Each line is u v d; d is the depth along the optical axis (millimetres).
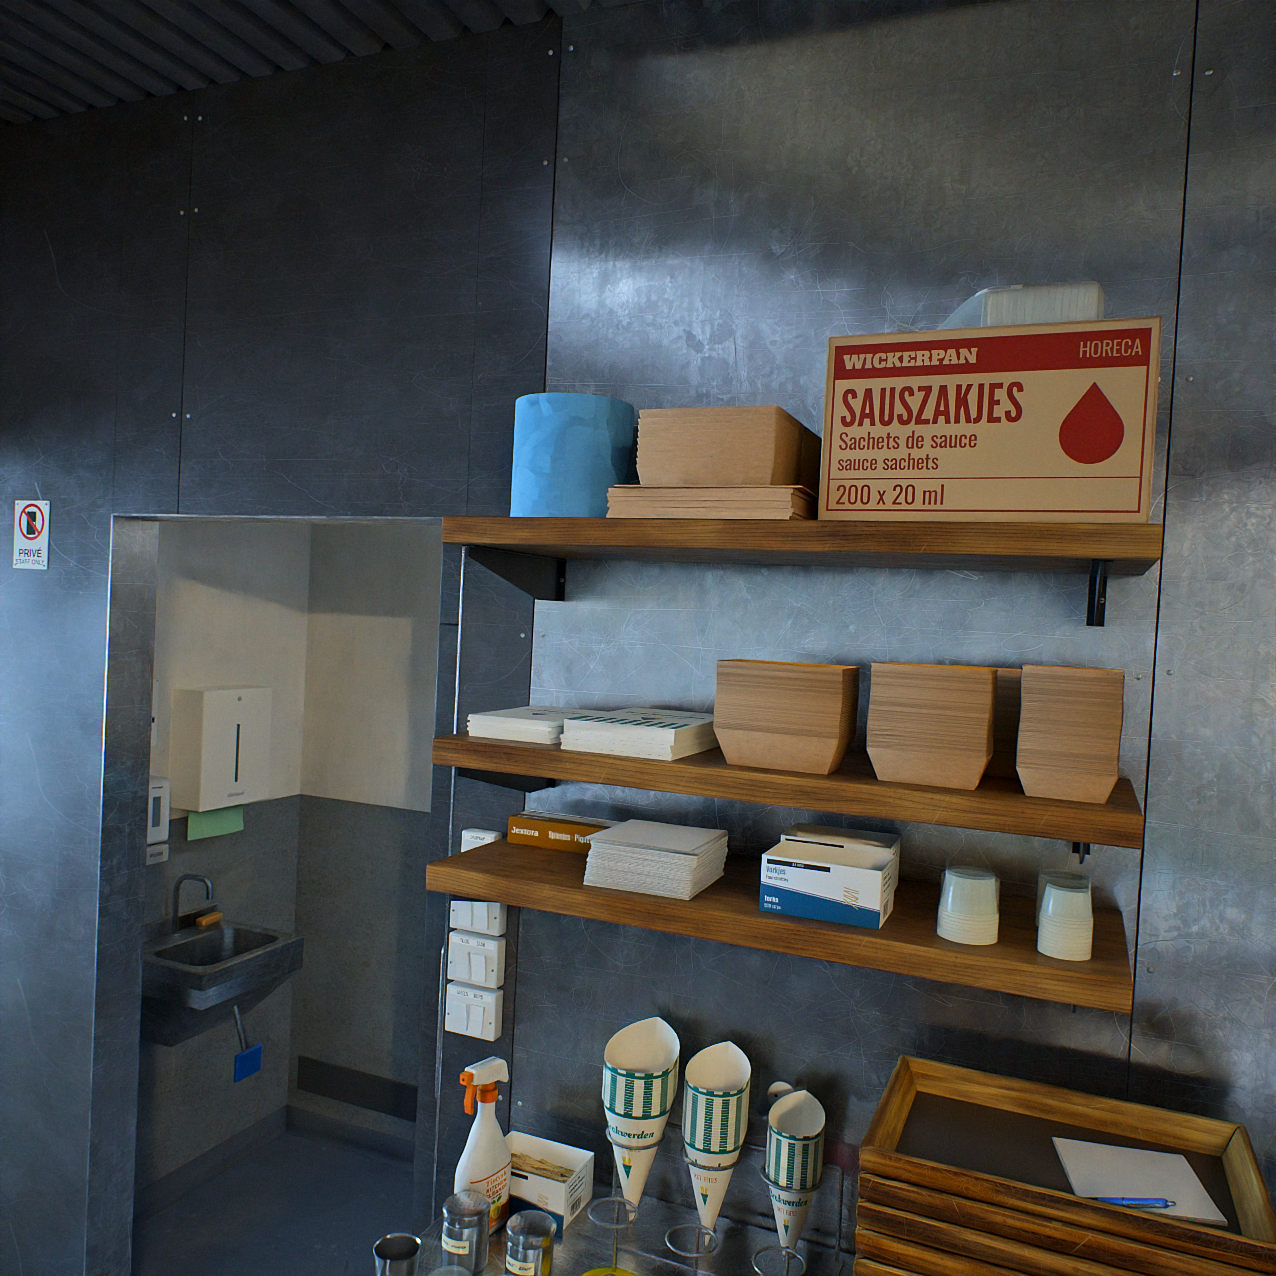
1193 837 1451
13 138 2370
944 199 1576
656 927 1410
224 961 2934
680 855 1433
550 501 1588
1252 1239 1099
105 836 2283
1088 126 1498
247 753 3241
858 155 1626
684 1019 1748
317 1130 3639
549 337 1839
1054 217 1516
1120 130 1482
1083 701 1242
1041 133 1522
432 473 1936
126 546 2290
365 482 1995
